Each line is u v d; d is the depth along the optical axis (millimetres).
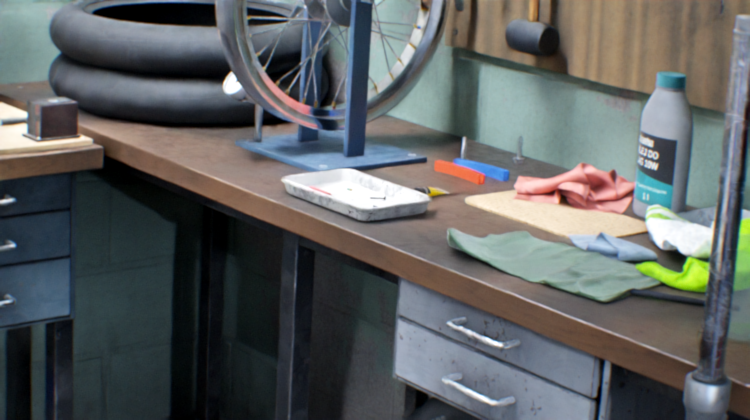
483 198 2691
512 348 2264
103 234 3697
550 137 2990
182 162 2835
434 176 2839
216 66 3081
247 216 2776
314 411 3666
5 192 2849
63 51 3200
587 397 2170
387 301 3416
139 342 3826
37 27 3470
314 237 2540
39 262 2926
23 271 2908
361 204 2619
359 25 2846
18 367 3547
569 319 2123
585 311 2145
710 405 1869
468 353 2337
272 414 3798
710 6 2641
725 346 1870
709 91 2663
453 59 3173
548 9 2932
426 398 2868
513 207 2645
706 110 2698
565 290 2221
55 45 3235
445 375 2382
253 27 3127
